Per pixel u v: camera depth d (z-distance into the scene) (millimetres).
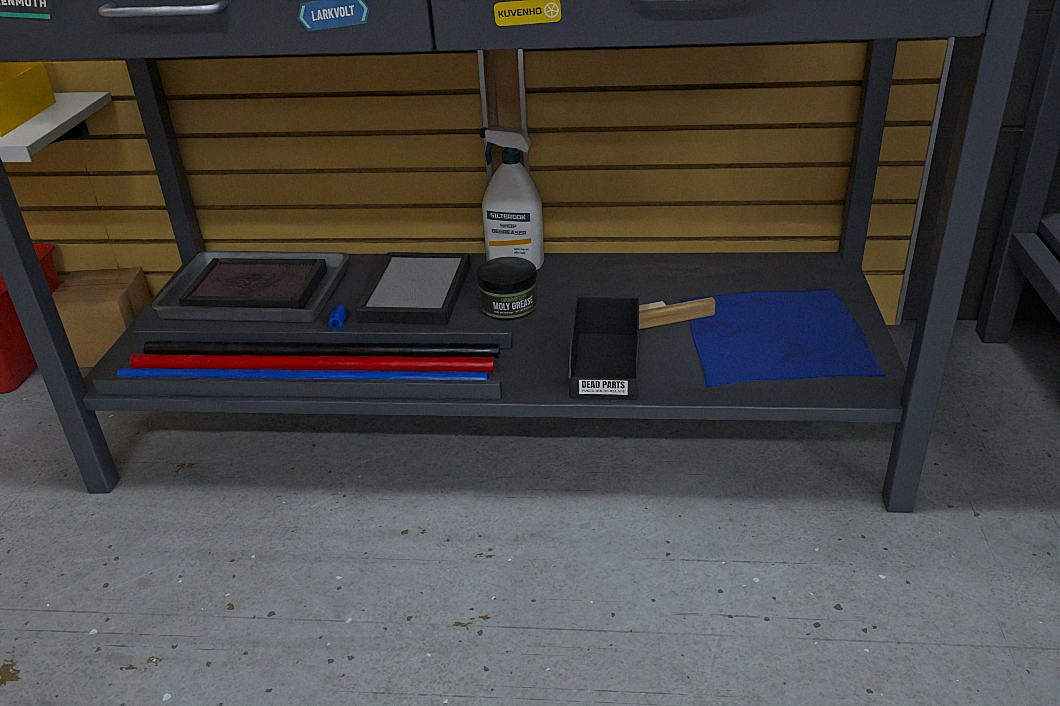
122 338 1686
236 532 1517
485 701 1224
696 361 1533
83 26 1158
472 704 1221
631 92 1735
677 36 1101
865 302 1664
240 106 1818
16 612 1396
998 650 1253
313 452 1682
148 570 1455
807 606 1331
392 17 1118
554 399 1463
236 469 1653
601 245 1908
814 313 1640
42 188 1954
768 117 1737
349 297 1773
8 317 1857
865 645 1270
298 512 1550
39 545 1515
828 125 1748
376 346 1576
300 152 1858
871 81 1623
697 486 1555
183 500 1590
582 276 1798
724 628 1305
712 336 1592
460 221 1908
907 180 1778
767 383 1471
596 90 1751
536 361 1556
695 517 1494
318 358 1551
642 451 1639
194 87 1806
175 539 1510
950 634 1279
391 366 1536
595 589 1377
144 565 1465
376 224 1929
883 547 1420
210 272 1830
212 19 1139
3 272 1387
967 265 1243
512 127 1811
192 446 1715
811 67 1682
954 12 1060
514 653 1287
